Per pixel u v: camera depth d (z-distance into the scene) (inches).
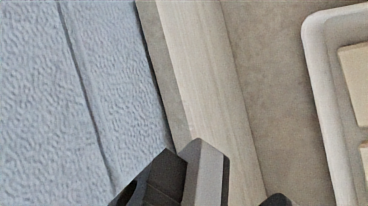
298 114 13.47
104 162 11.03
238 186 13.48
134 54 12.00
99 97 11.06
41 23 10.04
